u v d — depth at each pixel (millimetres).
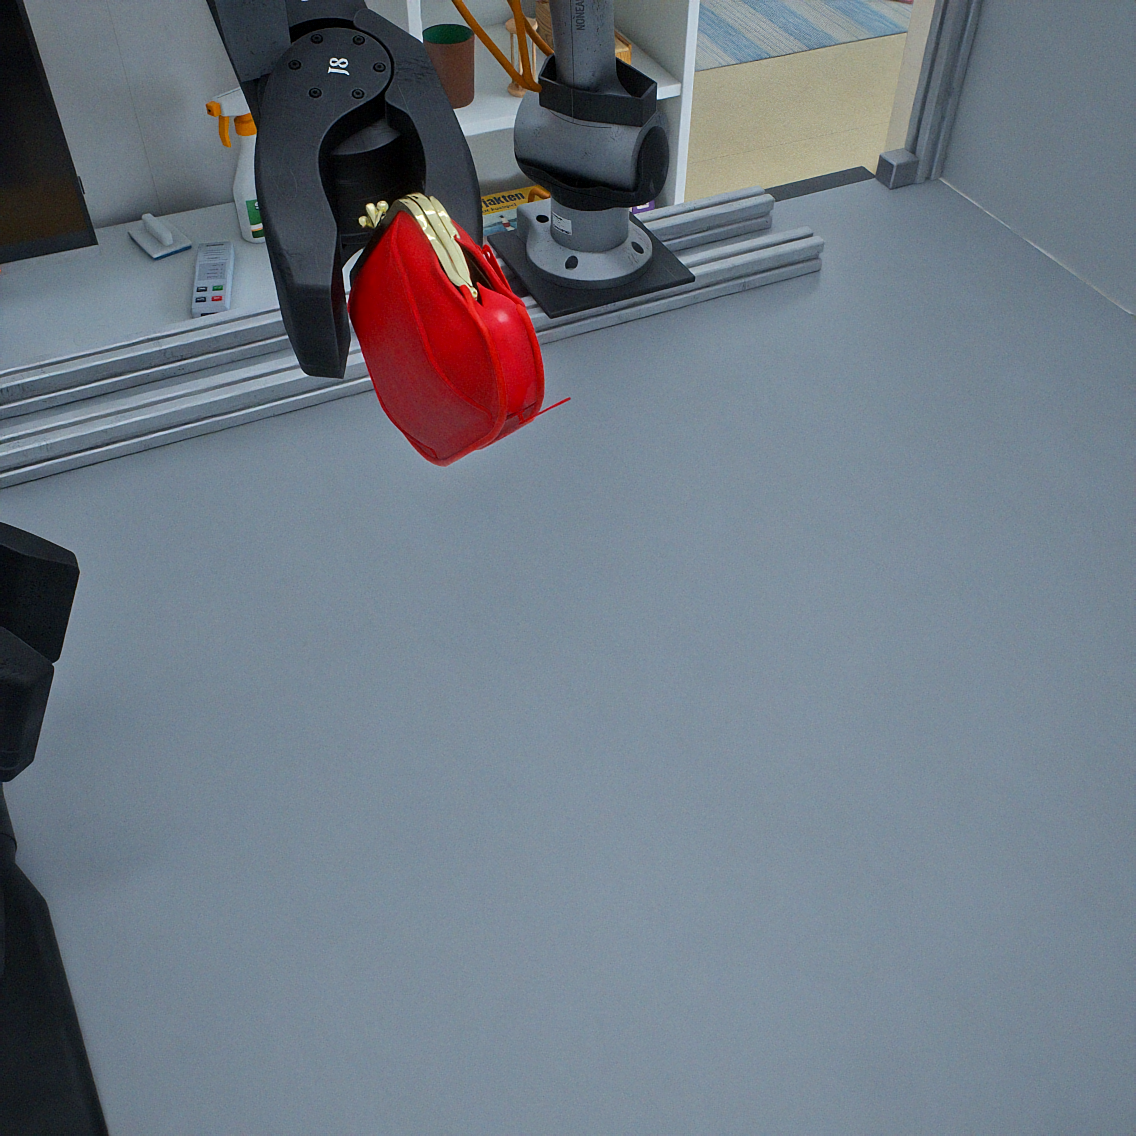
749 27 3685
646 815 668
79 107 1776
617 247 982
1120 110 968
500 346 391
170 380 949
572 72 873
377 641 758
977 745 703
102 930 618
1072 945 614
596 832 660
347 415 919
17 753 514
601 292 974
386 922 622
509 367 395
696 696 728
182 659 747
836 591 790
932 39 1096
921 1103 559
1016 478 870
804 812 670
